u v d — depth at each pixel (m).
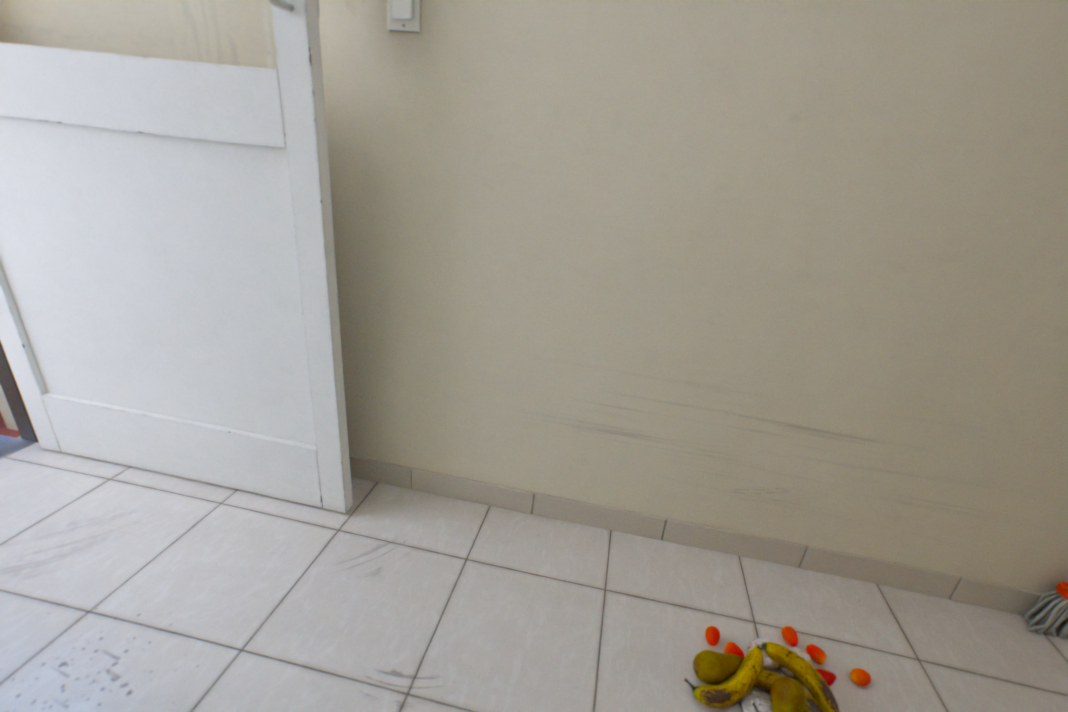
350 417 1.435
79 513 1.281
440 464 1.437
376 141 1.123
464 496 1.454
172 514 1.303
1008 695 1.056
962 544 1.222
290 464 1.324
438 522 1.368
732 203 1.031
